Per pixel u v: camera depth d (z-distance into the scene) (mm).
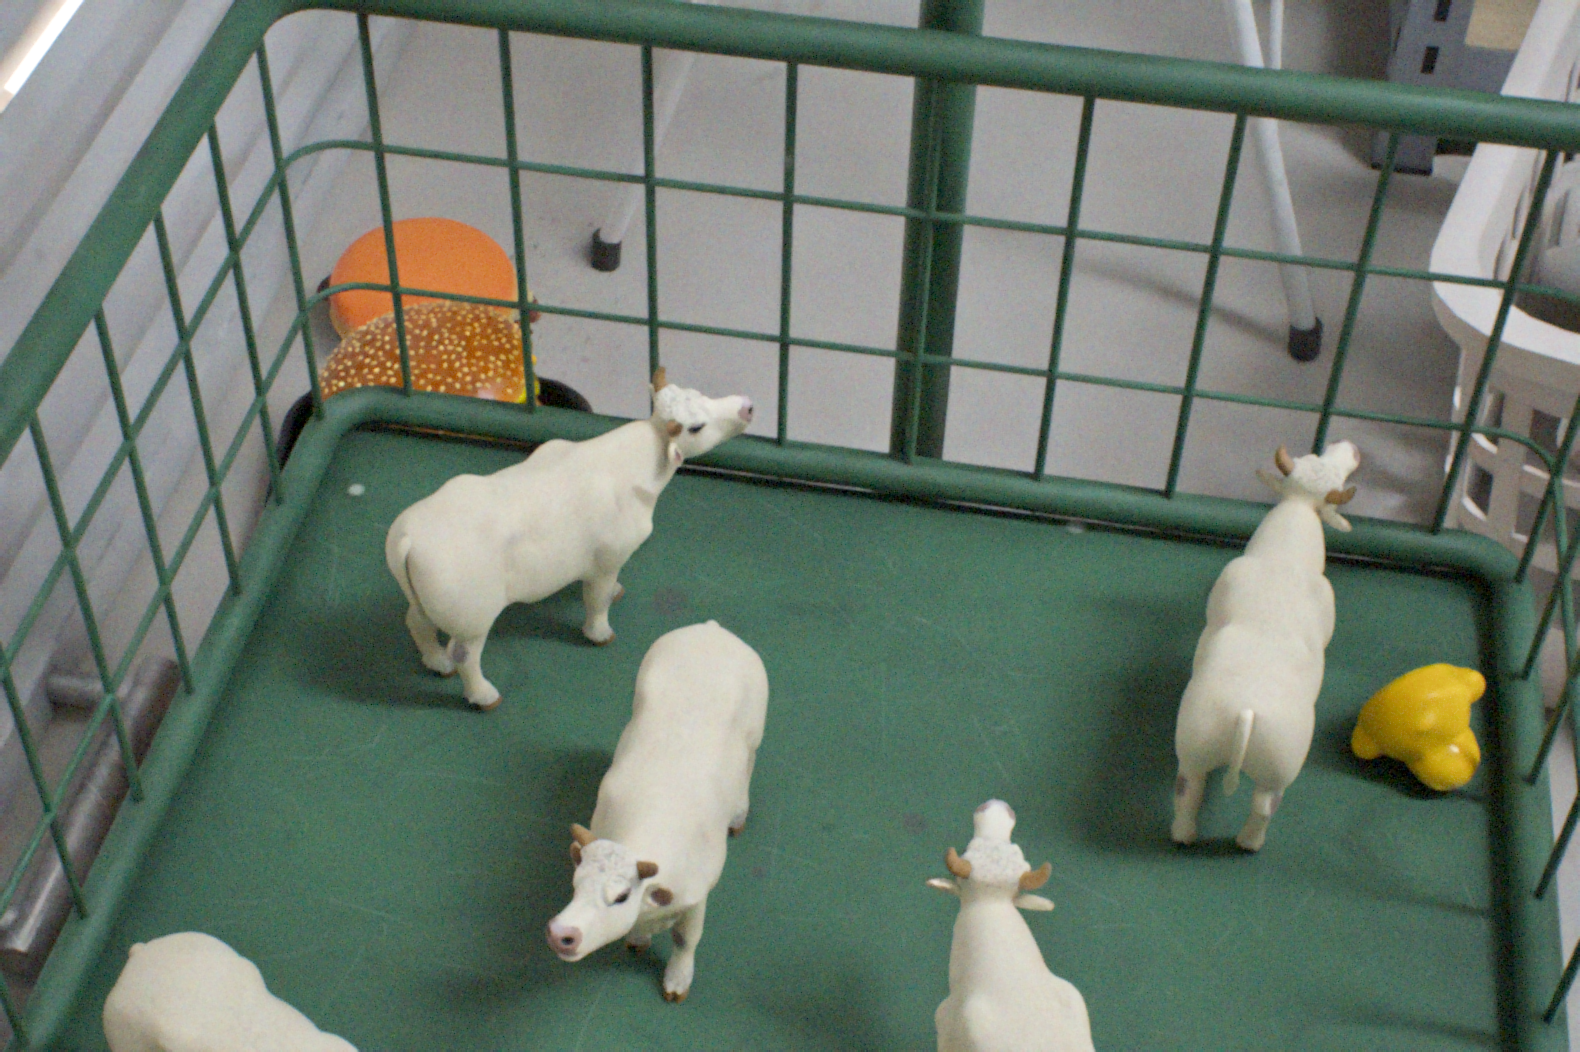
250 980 640
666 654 727
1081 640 851
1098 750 813
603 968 745
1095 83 751
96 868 749
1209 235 1467
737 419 806
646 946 750
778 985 742
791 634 850
